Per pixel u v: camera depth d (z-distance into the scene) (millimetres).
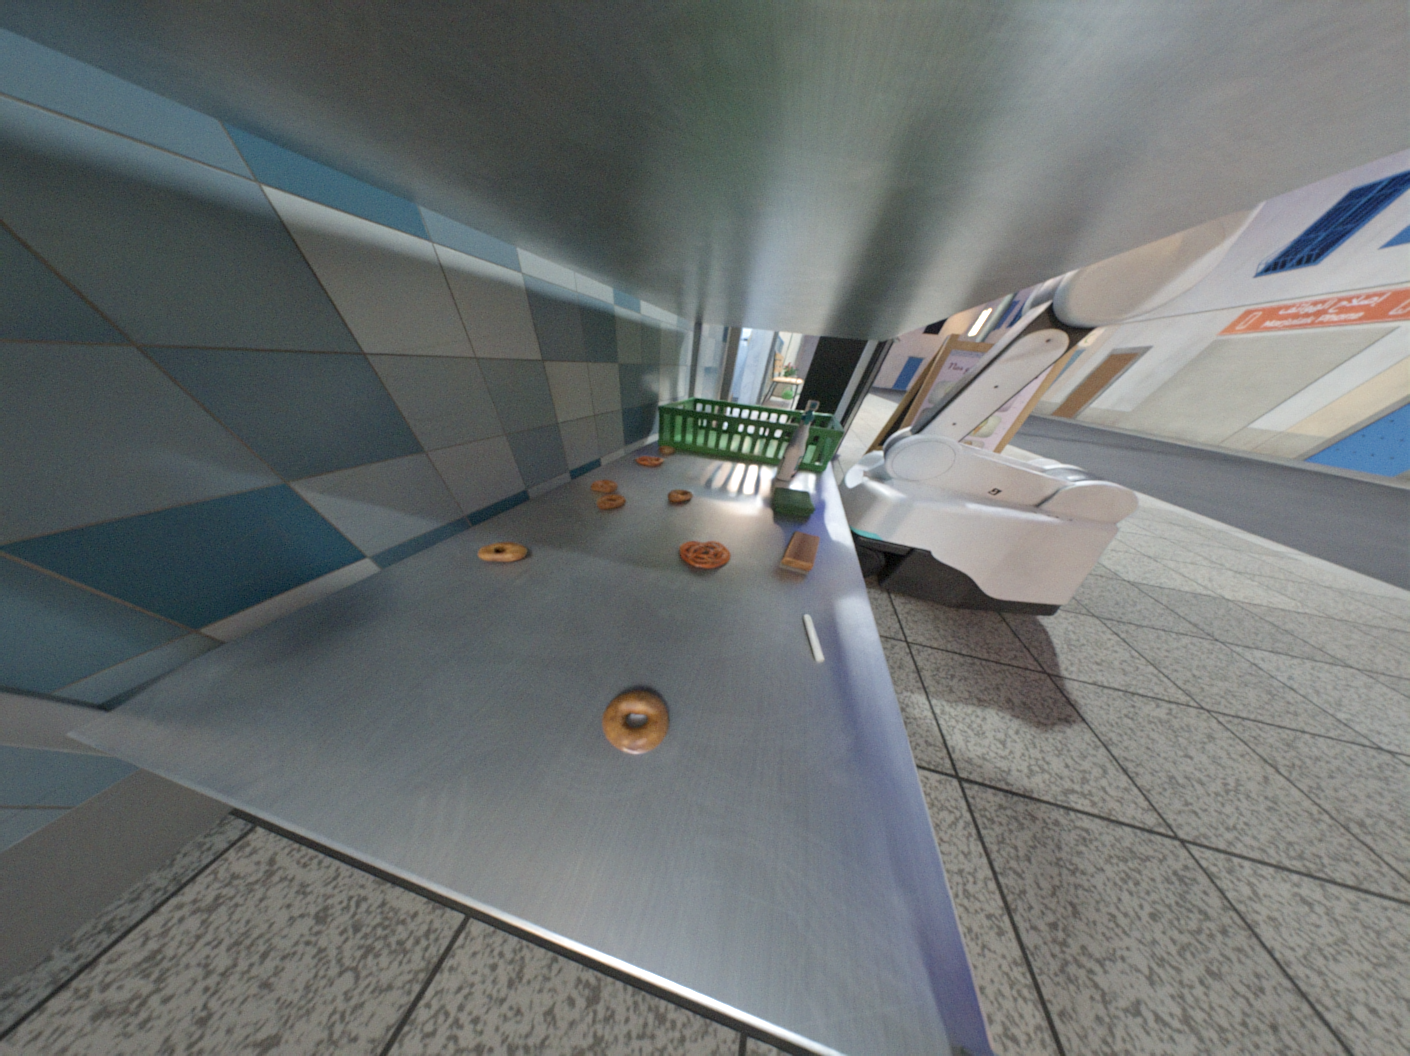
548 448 665
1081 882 379
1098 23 105
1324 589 1136
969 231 253
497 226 366
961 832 410
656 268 469
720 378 1878
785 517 657
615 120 174
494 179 256
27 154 179
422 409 413
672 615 377
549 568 432
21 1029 244
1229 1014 306
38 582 220
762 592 433
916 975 166
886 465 753
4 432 195
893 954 171
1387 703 682
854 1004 156
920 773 467
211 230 237
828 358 1594
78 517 225
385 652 298
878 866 201
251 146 242
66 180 189
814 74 134
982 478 689
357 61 154
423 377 402
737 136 176
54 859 261
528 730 251
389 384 371
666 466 877
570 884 182
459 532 527
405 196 310
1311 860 421
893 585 775
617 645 331
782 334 4504
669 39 126
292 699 254
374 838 190
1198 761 526
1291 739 580
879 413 5215
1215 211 194
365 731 239
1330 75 112
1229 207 189
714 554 505
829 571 495
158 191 215
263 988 268
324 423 330
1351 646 850
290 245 273
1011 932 338
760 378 3888
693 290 594
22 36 162
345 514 372
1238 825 449
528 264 487
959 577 707
